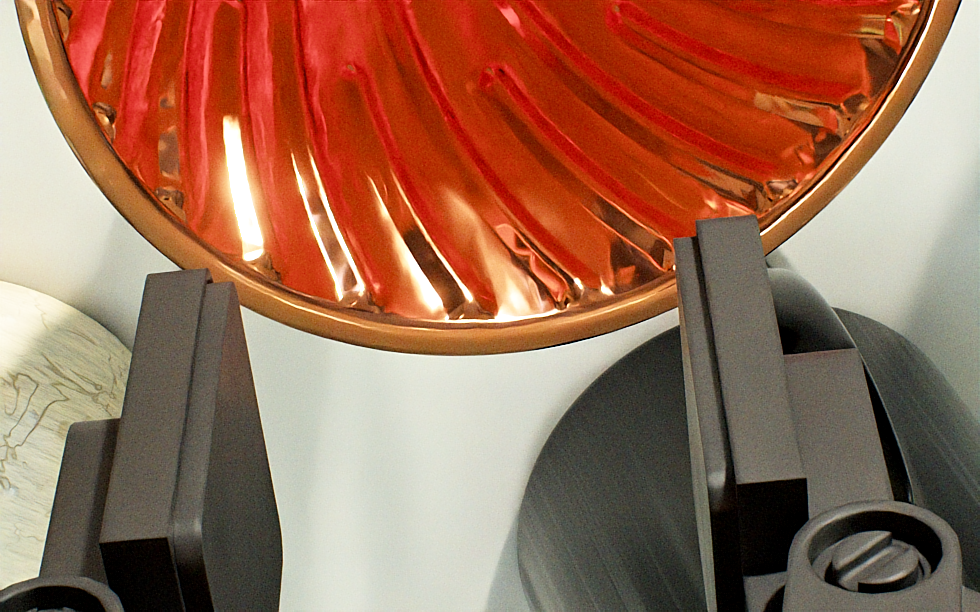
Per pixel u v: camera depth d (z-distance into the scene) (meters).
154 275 0.225
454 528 0.458
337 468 0.447
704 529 0.213
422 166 0.350
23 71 0.402
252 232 0.329
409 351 0.336
